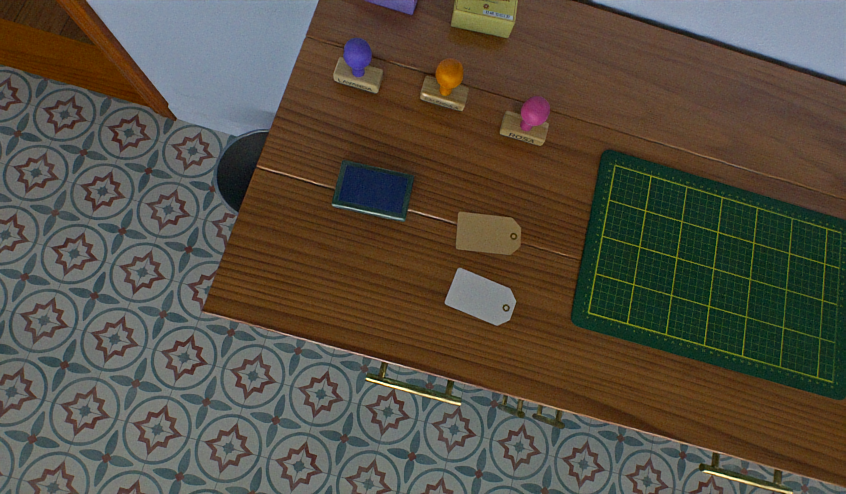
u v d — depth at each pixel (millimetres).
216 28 957
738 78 651
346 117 578
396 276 543
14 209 1342
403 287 542
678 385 552
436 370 526
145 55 1141
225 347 1324
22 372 1258
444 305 542
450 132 588
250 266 528
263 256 532
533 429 1366
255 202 544
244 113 1311
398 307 536
